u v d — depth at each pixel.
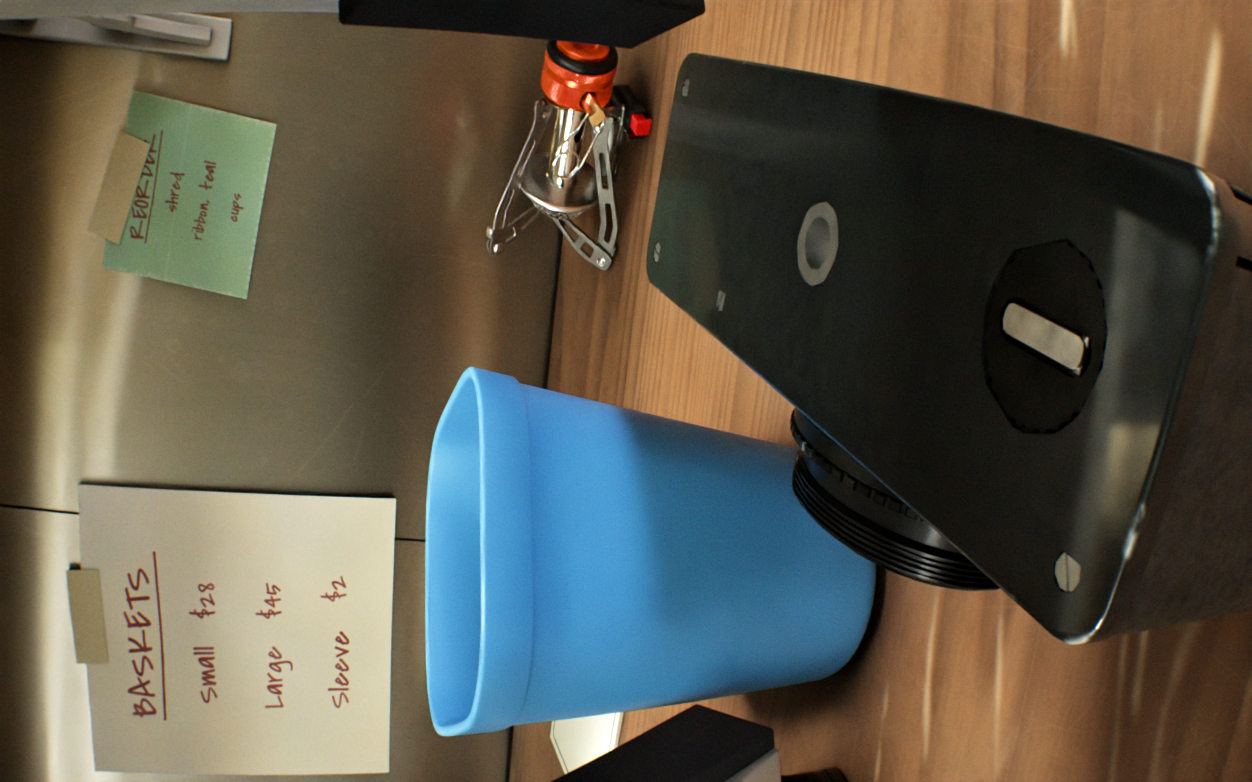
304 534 0.437
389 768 0.473
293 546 0.436
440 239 0.448
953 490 0.088
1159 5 0.133
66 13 0.055
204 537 0.418
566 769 0.395
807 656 0.192
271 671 0.439
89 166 0.378
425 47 0.431
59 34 0.355
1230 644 0.114
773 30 0.267
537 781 0.443
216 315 0.411
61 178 0.373
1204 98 0.125
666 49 0.349
